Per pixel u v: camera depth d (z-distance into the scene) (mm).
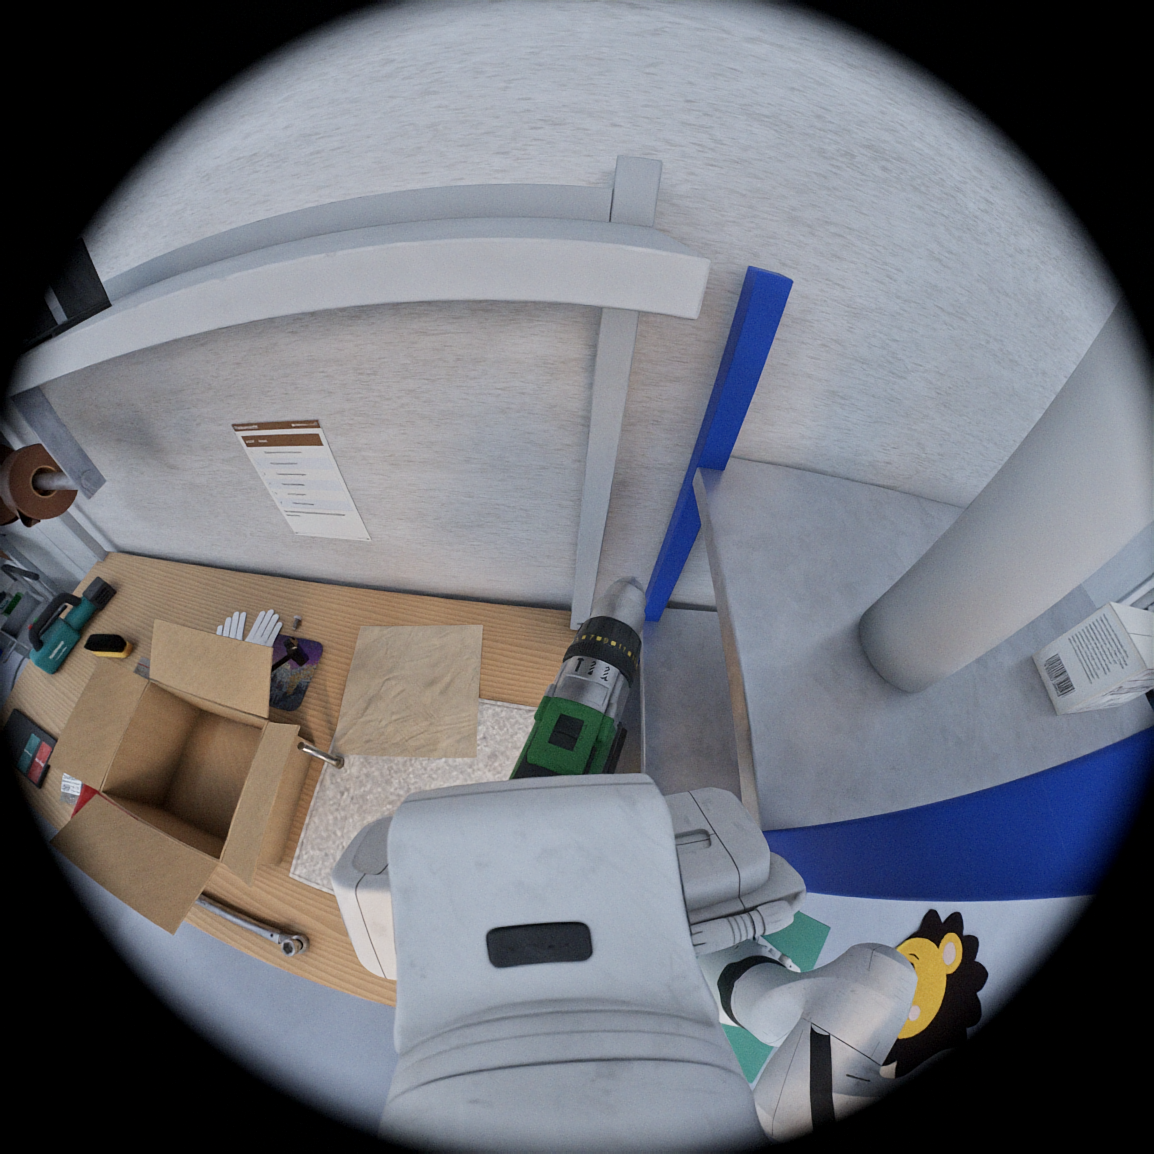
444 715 678
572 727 228
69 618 587
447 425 530
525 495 633
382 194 238
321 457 573
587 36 170
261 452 560
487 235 114
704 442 459
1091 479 120
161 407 465
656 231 216
